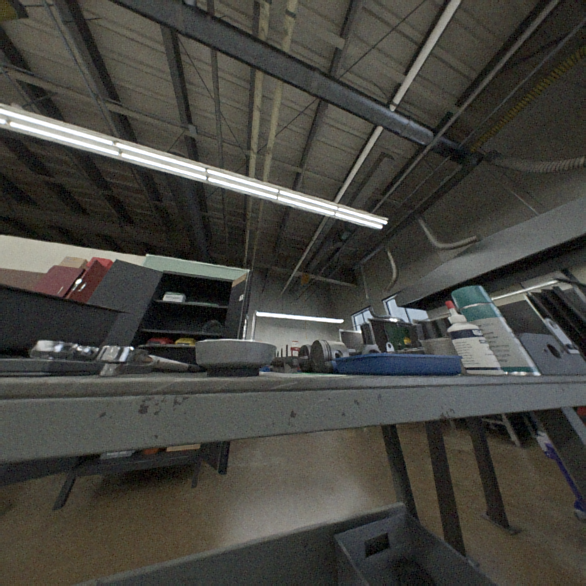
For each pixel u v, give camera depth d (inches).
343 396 6.74
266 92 112.24
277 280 330.64
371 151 143.62
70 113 123.05
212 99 116.43
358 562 19.09
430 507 44.83
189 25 66.25
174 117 124.79
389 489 51.59
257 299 298.66
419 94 113.96
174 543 35.22
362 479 56.30
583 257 89.30
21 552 33.36
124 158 97.69
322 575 19.33
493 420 95.22
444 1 84.15
